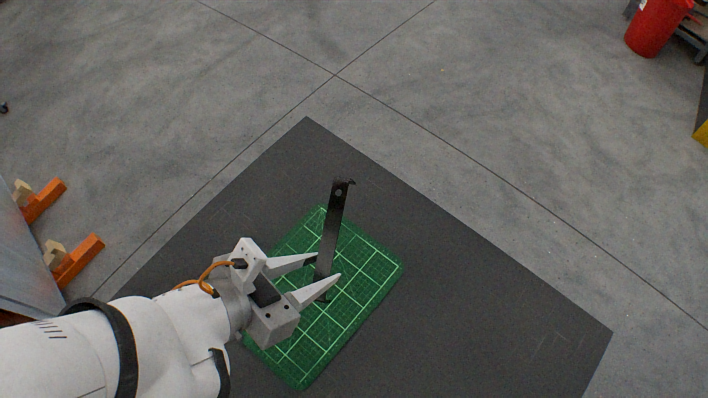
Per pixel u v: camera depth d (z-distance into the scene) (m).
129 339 0.243
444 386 0.606
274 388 0.604
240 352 0.632
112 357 0.219
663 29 1.906
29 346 0.163
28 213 1.500
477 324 0.656
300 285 0.688
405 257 0.718
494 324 0.656
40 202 1.532
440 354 0.632
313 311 0.666
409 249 0.726
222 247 0.726
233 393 0.597
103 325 0.233
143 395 0.259
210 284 0.419
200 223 0.750
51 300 1.103
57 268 1.365
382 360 0.629
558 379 0.604
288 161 0.821
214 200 0.776
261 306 0.441
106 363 0.211
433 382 0.610
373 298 0.678
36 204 1.523
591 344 0.631
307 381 0.608
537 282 0.691
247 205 0.770
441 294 0.684
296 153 0.831
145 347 0.260
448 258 0.717
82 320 0.222
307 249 0.722
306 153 0.831
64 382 0.169
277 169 0.812
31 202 1.493
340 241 0.730
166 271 0.700
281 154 0.830
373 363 0.626
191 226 0.747
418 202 0.774
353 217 0.758
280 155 0.829
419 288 0.689
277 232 0.742
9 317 1.222
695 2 2.237
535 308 0.668
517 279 0.695
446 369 0.620
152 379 0.264
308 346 0.636
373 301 0.675
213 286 0.416
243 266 0.398
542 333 0.645
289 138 0.851
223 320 0.400
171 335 0.303
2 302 0.837
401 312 0.669
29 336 0.169
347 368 0.622
